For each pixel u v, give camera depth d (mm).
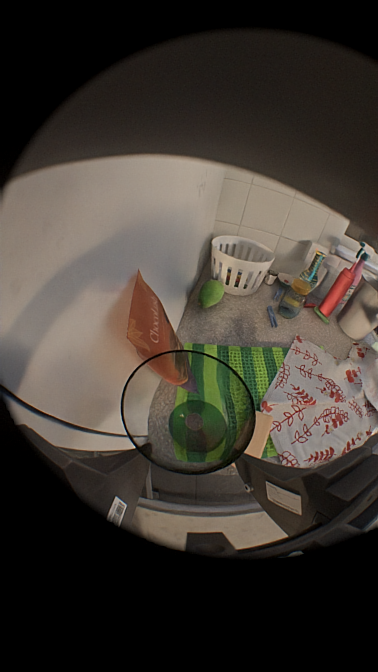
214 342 301
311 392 242
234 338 322
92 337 62
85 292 55
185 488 315
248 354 296
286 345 342
